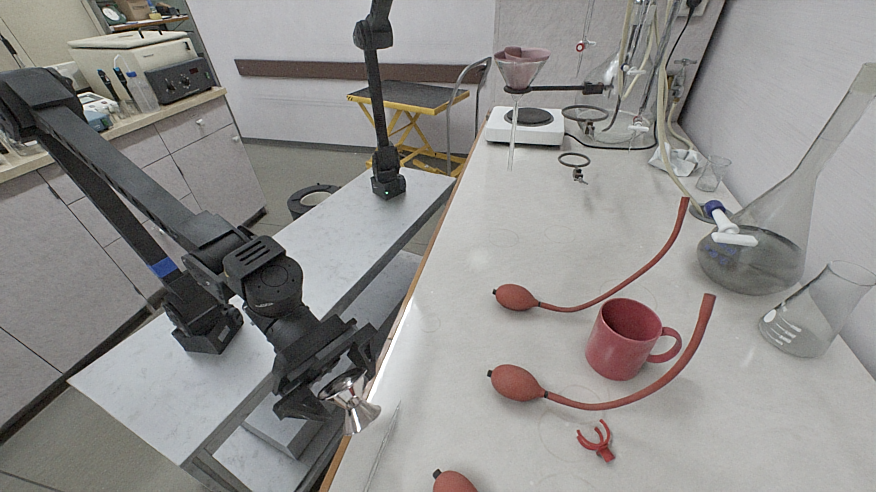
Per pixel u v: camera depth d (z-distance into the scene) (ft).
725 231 1.138
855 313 1.919
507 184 3.266
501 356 1.839
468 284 2.259
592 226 2.714
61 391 4.670
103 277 4.882
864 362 1.838
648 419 1.568
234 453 3.537
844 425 1.529
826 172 2.222
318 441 3.602
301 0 8.246
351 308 4.556
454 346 1.895
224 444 3.607
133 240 2.095
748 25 3.294
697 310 2.042
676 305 2.076
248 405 2.388
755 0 3.239
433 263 2.428
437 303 2.139
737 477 1.387
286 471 3.396
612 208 2.902
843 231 2.053
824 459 1.429
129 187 1.458
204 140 6.108
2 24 4.957
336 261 3.394
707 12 3.685
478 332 1.962
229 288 1.337
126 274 5.164
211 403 2.310
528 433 1.535
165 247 5.680
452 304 2.130
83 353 4.772
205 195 6.266
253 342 2.680
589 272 2.315
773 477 1.385
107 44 5.050
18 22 5.101
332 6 8.170
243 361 2.551
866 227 1.922
